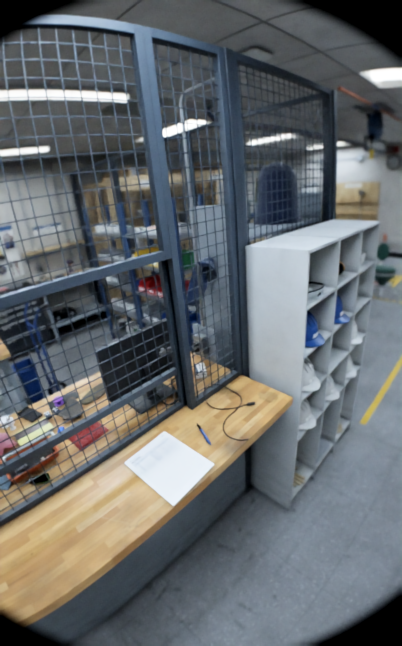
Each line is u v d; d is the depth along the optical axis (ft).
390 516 5.348
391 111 9.781
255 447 5.981
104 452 3.811
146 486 3.384
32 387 10.119
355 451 6.985
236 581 4.779
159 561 4.921
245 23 3.925
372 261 5.795
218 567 5.044
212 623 4.184
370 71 5.975
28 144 10.098
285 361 4.623
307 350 4.524
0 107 5.927
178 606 4.491
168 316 3.972
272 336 4.641
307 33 4.224
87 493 3.357
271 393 4.664
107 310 13.911
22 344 13.543
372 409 8.186
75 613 3.822
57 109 6.991
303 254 3.777
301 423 5.294
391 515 5.362
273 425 5.347
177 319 3.931
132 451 3.901
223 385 4.839
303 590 4.460
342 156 22.641
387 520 5.288
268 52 5.065
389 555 4.656
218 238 4.967
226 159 3.778
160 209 3.280
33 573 2.511
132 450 3.917
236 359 5.034
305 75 6.442
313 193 5.547
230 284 4.511
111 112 8.207
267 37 4.441
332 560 4.834
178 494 3.225
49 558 2.657
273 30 4.168
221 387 4.891
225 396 4.727
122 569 4.295
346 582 4.423
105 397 5.059
